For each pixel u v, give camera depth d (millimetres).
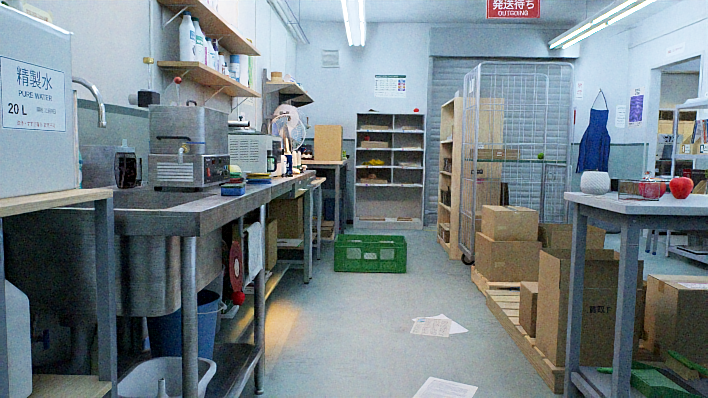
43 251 1254
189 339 1265
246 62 3535
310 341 2743
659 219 1617
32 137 1016
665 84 6910
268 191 2055
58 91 1097
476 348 2686
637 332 2194
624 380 1658
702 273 4511
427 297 3613
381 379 2301
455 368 2432
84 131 1838
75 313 1265
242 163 2426
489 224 3703
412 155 7065
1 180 933
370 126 6681
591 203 1809
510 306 3070
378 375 2341
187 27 2488
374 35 6959
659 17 6188
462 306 3416
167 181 1767
